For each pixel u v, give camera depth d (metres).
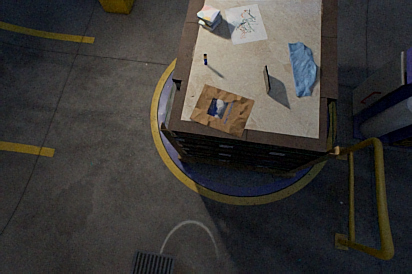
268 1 1.481
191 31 1.436
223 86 1.318
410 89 1.900
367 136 1.993
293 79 1.313
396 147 2.068
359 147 1.783
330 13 1.436
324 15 1.434
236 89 1.309
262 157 1.562
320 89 1.289
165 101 2.288
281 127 1.234
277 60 1.352
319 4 1.459
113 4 2.516
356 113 2.029
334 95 1.276
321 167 2.046
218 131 1.242
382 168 1.515
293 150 1.270
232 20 1.447
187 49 1.400
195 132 1.245
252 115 1.260
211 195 2.012
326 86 1.293
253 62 1.355
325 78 1.308
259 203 1.978
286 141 1.211
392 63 1.669
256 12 1.458
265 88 1.304
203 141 1.378
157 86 2.343
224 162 1.965
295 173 1.896
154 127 2.216
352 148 1.863
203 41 1.411
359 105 1.994
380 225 1.434
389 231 1.410
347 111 2.183
